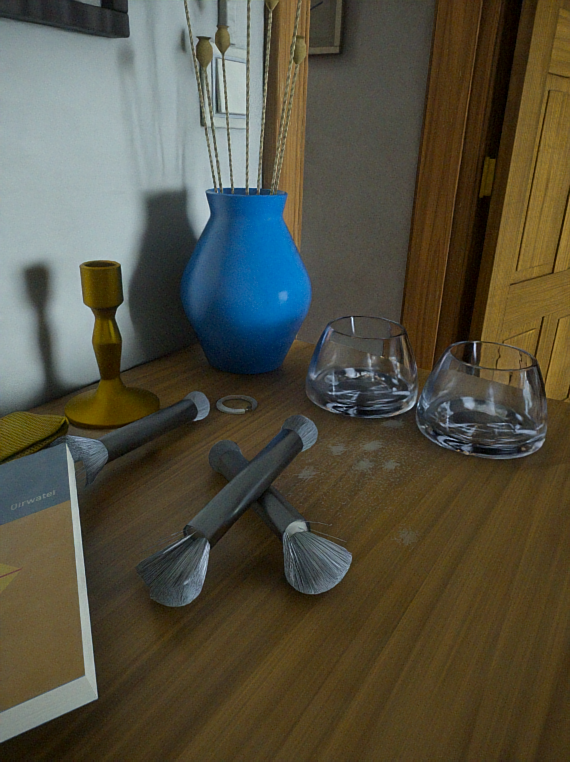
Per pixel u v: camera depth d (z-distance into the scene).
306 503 0.410
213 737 0.249
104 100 0.530
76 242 0.540
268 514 0.358
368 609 0.320
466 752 0.247
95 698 0.231
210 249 0.574
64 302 0.544
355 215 1.849
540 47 1.421
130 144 0.566
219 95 0.634
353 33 1.679
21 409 0.531
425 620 0.314
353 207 1.844
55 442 0.401
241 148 0.709
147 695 0.266
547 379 2.122
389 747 0.248
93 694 0.230
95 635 0.297
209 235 0.579
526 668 0.287
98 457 0.408
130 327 0.622
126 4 0.500
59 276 0.533
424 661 0.289
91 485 0.421
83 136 0.520
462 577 0.346
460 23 1.451
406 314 1.766
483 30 1.440
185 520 0.387
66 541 0.296
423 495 0.424
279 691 0.271
